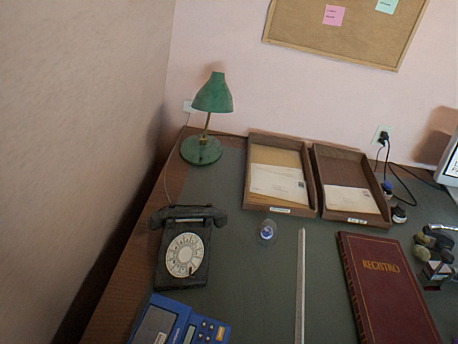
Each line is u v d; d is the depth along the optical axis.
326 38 1.068
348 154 1.232
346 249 0.814
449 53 1.130
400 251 0.853
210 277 0.682
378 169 1.249
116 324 0.562
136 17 0.692
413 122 1.250
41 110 0.422
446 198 1.183
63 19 0.425
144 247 0.707
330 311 0.680
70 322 0.711
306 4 1.015
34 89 0.397
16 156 0.392
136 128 0.884
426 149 1.312
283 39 1.061
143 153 1.028
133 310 0.588
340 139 1.266
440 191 1.216
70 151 0.528
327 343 0.620
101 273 0.864
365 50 1.094
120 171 0.827
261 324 0.622
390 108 1.216
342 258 0.803
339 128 1.242
